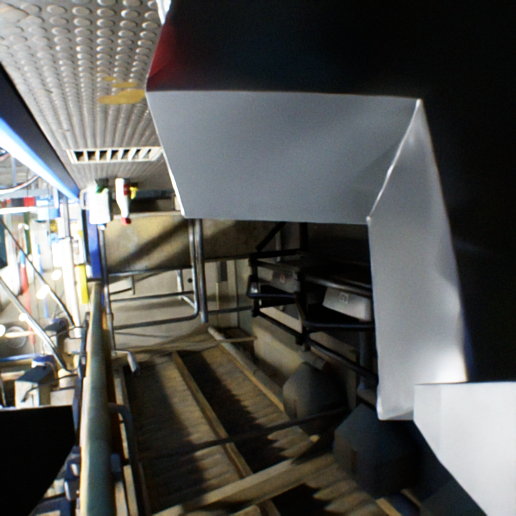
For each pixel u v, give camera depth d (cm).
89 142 109.5
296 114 14.3
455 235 10.9
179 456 348.6
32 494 7.8
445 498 163.5
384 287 17.3
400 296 15.1
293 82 13.5
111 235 317.9
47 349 218.1
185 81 13.7
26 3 35.8
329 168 17.0
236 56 14.2
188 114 14.6
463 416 7.8
